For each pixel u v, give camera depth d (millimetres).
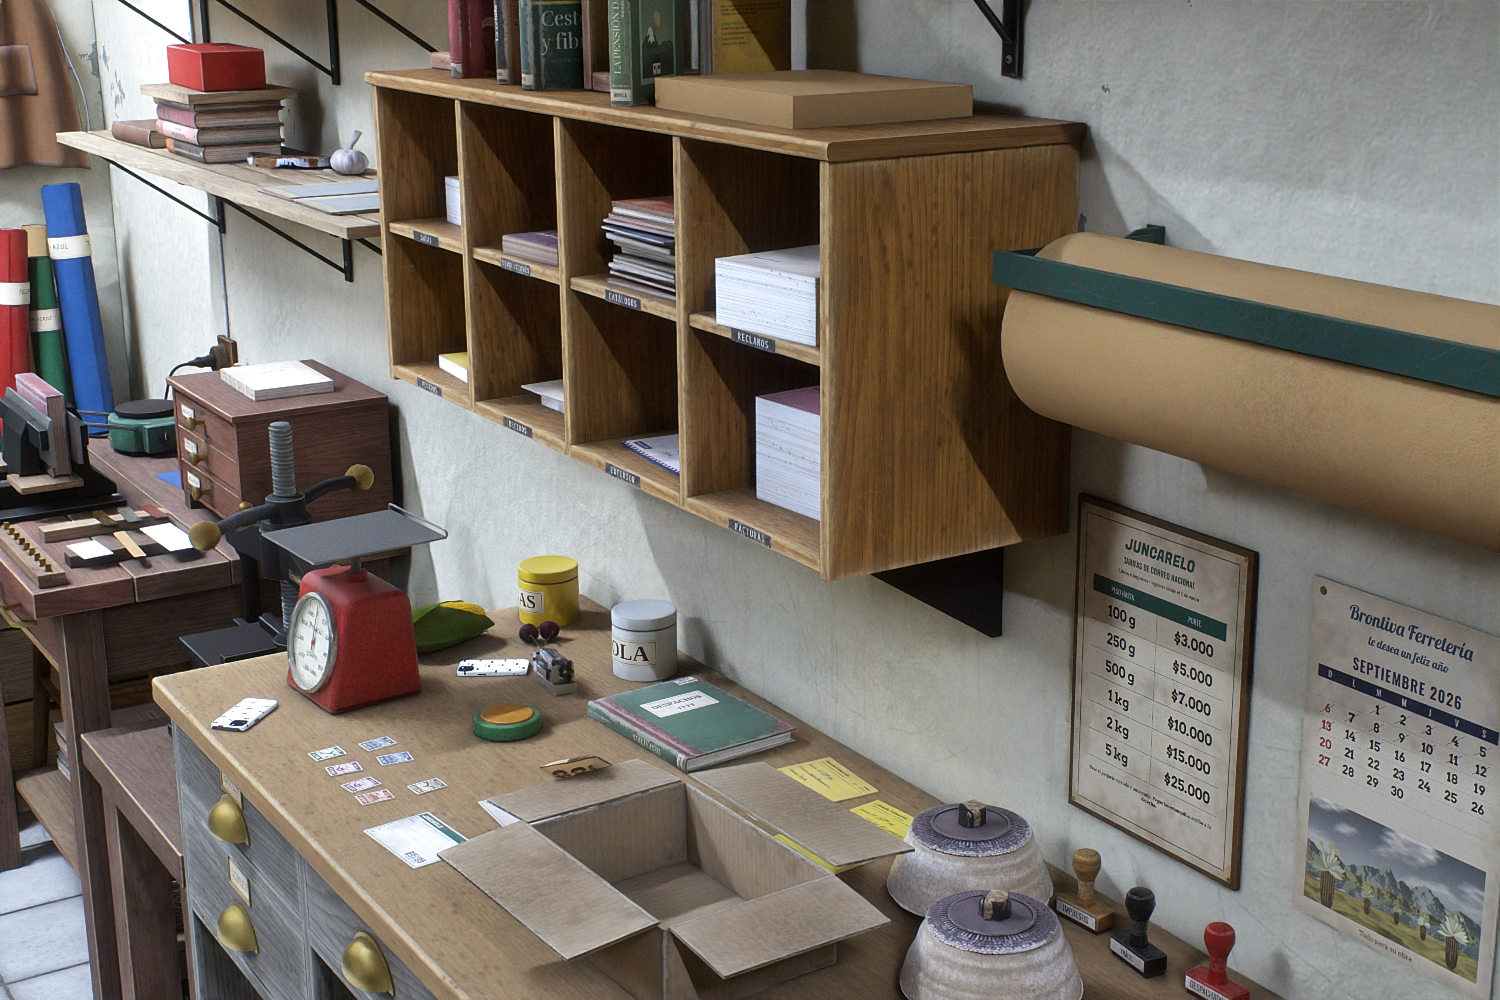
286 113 3686
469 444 3209
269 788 2291
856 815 1991
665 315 2043
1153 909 1867
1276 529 1753
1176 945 1923
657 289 2106
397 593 2512
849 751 2375
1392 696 1666
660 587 2734
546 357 2503
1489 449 1307
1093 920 1939
